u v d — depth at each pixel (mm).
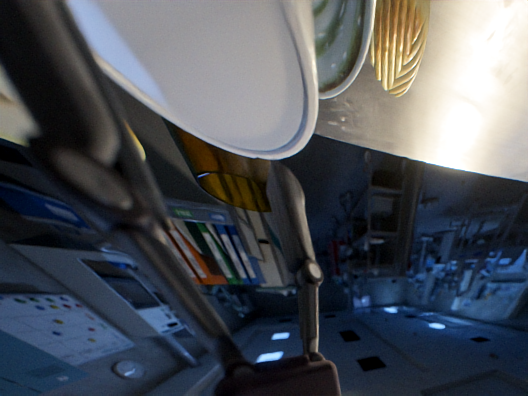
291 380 59
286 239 67
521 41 128
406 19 105
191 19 51
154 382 2175
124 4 51
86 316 1728
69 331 1598
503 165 248
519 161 243
